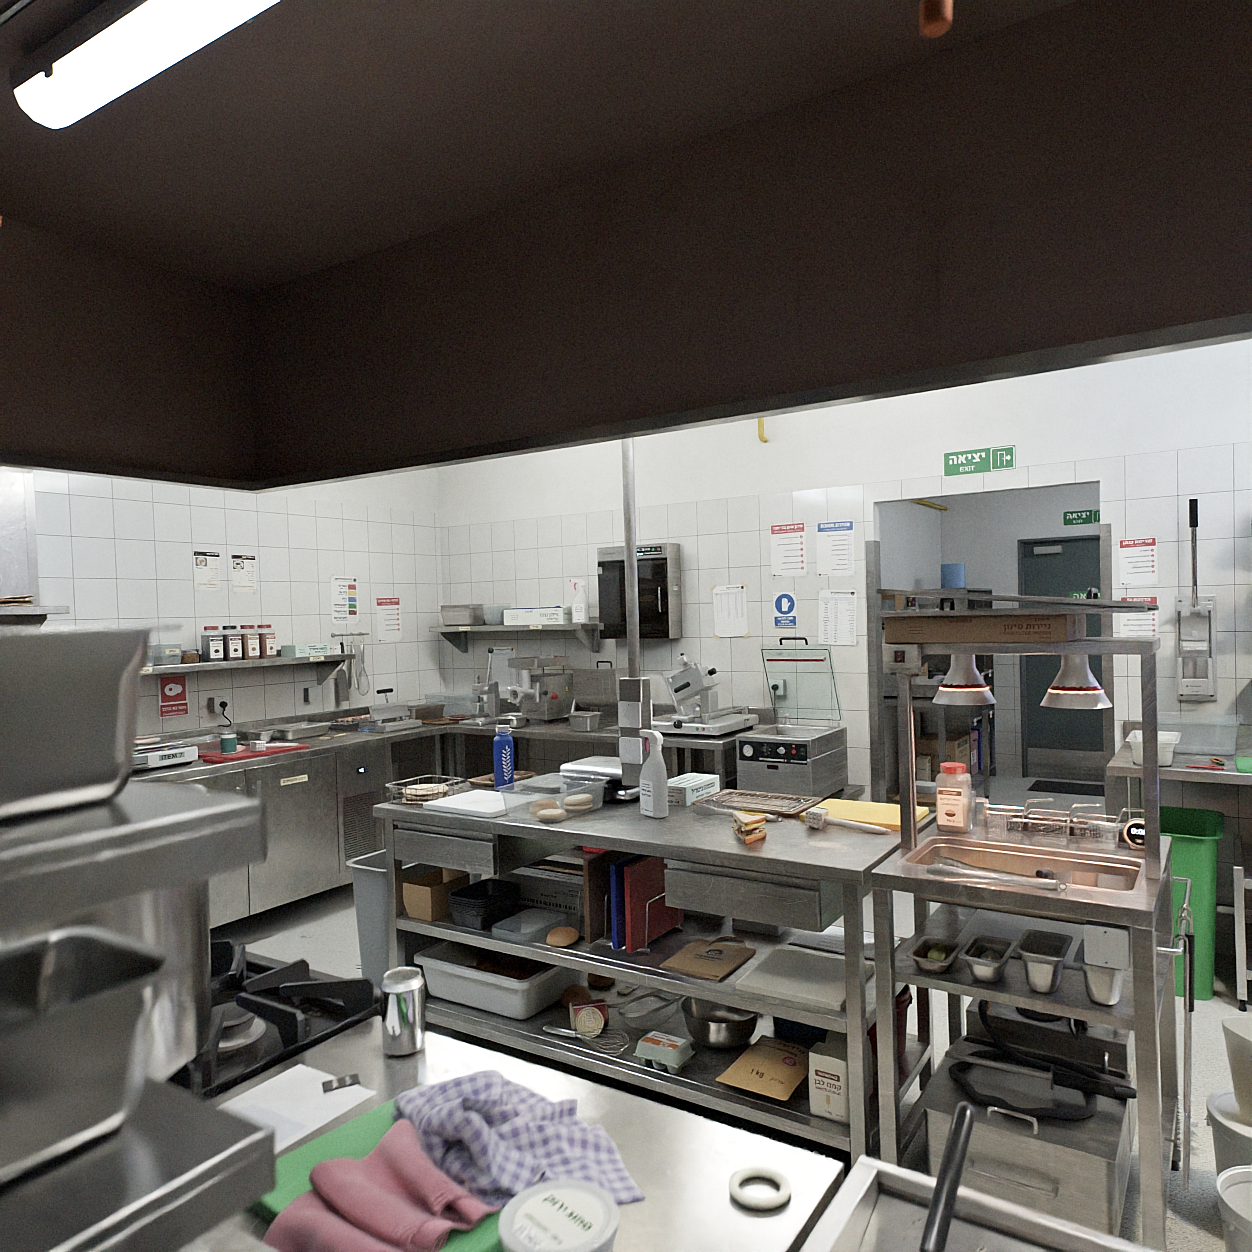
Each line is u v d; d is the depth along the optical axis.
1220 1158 2.325
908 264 1.711
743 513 5.204
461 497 6.375
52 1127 0.554
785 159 1.834
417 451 2.421
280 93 1.742
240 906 4.398
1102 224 1.539
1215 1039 3.274
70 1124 0.562
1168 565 4.093
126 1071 0.587
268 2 1.352
